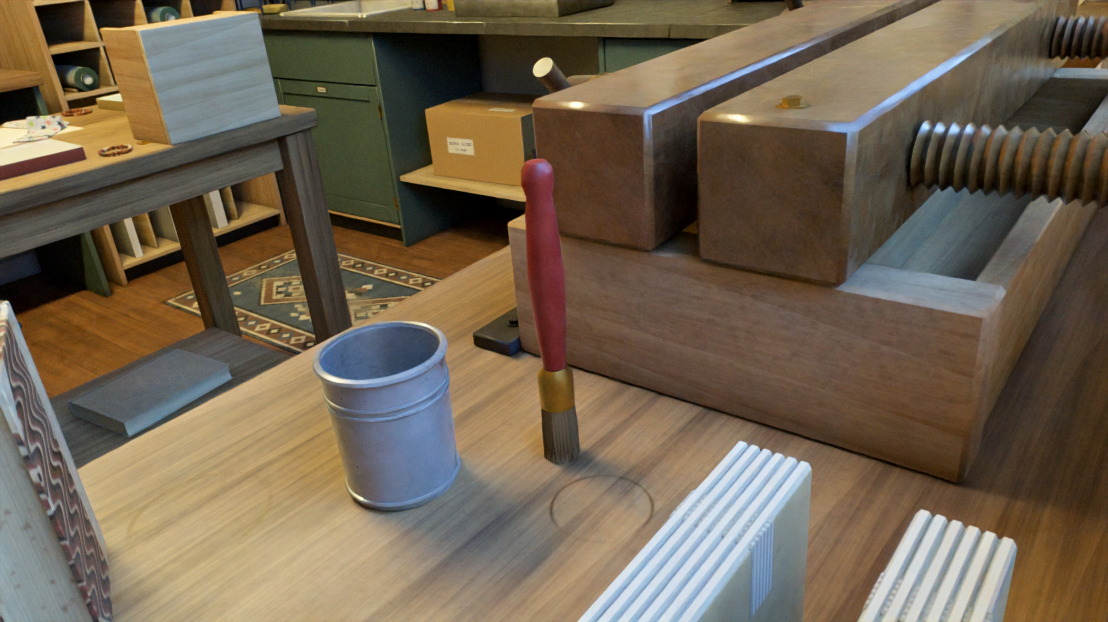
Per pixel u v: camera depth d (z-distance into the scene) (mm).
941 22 669
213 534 479
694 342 538
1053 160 451
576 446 513
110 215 1569
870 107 439
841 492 468
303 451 548
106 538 484
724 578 210
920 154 493
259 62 1699
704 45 668
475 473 511
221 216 3609
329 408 467
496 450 531
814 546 431
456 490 497
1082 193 449
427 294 762
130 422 1865
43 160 1487
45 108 2914
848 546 429
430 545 455
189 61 1585
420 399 457
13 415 343
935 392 450
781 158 441
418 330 502
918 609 195
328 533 471
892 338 453
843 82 500
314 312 2003
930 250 760
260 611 422
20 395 369
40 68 2981
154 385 1990
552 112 522
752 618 231
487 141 3078
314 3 3672
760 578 229
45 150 1521
